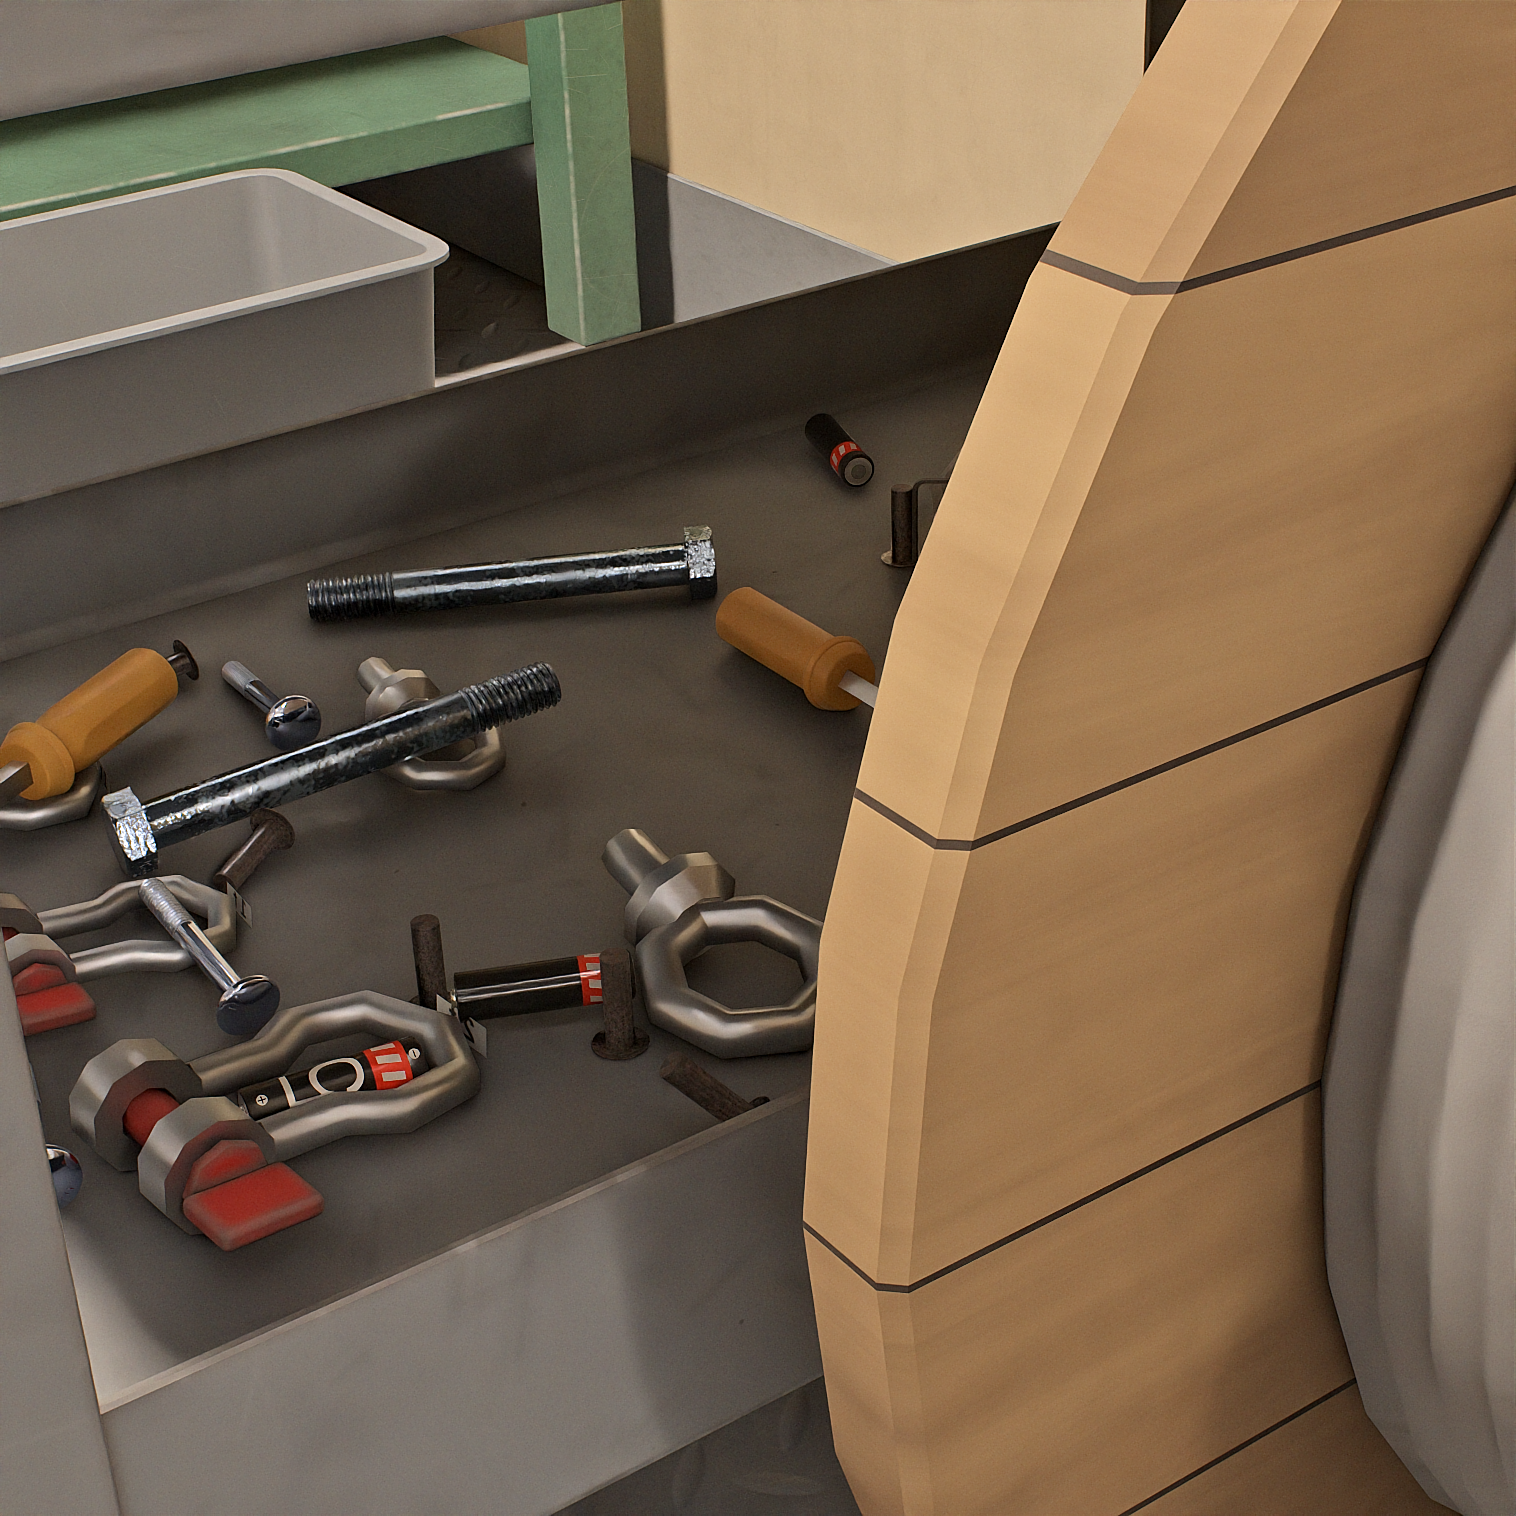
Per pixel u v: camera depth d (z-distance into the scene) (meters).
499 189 1.888
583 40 1.596
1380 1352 0.542
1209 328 0.418
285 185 1.436
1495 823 0.470
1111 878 0.455
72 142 1.590
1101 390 0.413
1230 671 0.452
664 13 1.651
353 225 1.383
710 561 0.963
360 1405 0.566
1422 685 0.483
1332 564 0.457
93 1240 0.660
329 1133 0.677
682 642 0.943
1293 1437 0.558
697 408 1.094
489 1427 0.591
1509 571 0.471
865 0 1.479
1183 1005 0.480
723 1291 0.619
